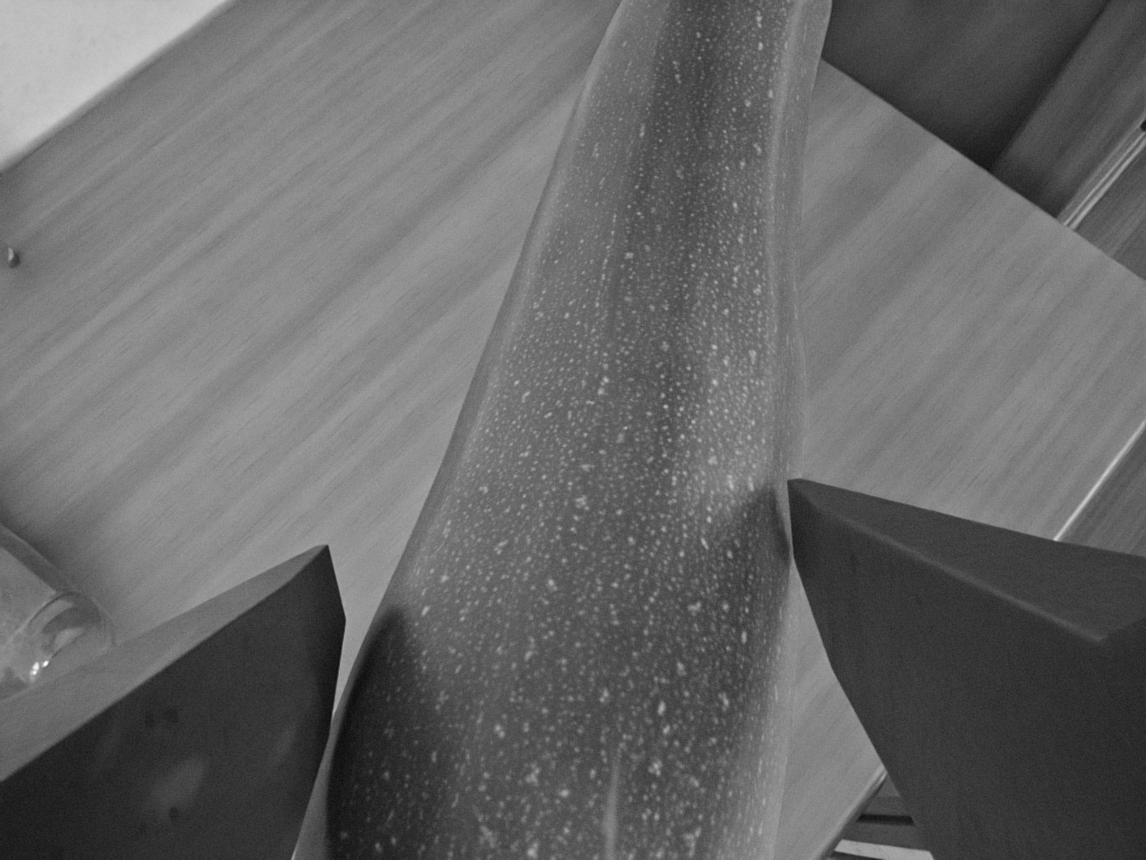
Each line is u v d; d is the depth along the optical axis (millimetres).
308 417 463
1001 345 481
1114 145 522
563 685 93
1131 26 469
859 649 94
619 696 92
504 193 509
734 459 111
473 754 90
